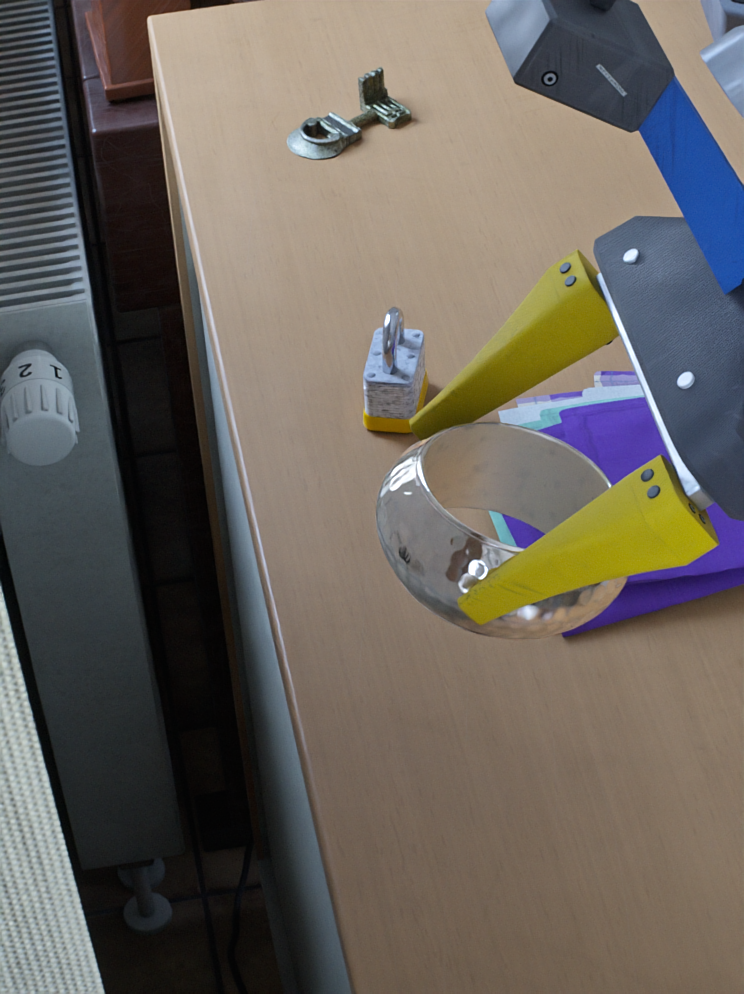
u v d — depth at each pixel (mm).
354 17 1311
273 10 1321
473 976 789
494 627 686
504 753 871
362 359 1063
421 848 836
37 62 1632
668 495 633
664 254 688
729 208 635
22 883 346
